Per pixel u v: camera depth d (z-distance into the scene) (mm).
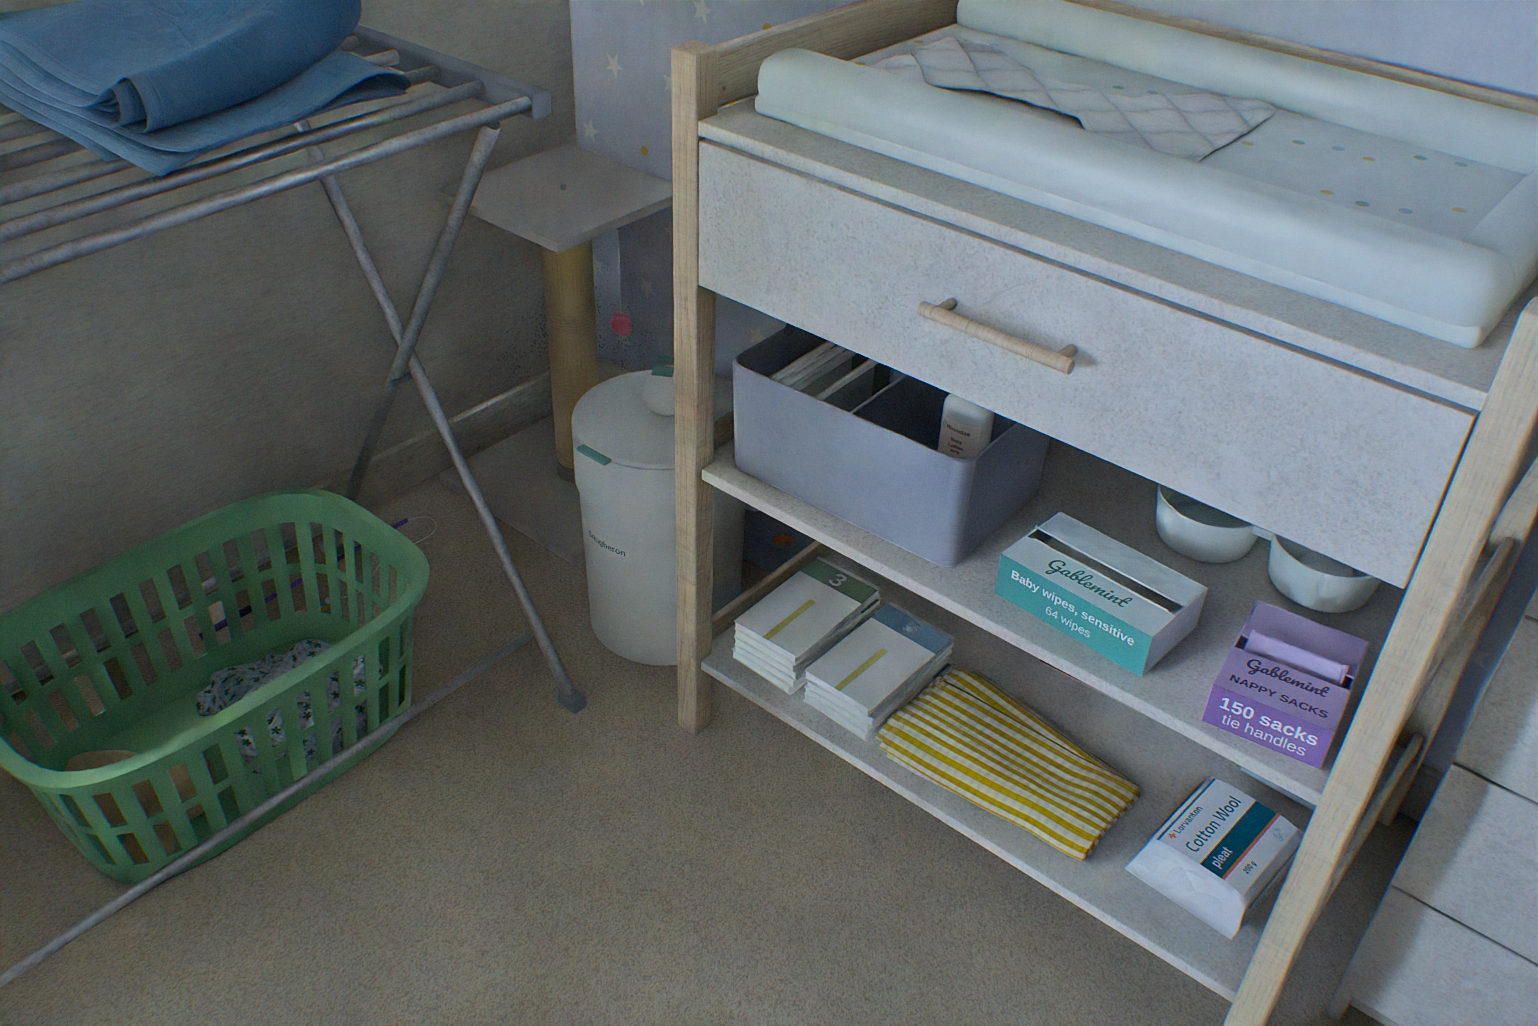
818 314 1354
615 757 1841
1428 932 1369
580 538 2208
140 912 1607
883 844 1732
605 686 1955
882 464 1448
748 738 1879
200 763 1561
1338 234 1029
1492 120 1255
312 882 1653
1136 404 1149
